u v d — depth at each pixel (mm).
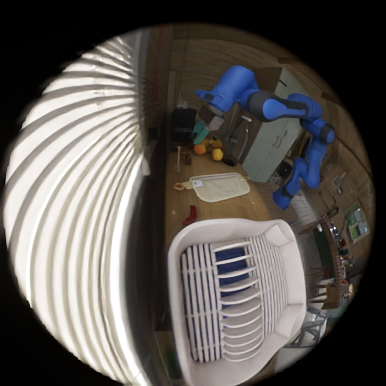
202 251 227
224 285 188
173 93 749
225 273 198
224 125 1183
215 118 236
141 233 303
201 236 197
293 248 195
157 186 693
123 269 81
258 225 208
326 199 1640
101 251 101
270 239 248
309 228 1092
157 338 154
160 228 783
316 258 1045
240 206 344
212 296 170
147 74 134
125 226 105
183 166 426
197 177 384
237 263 232
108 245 109
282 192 553
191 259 214
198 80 610
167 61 264
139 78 63
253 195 388
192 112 415
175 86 667
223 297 172
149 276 315
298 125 571
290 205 648
